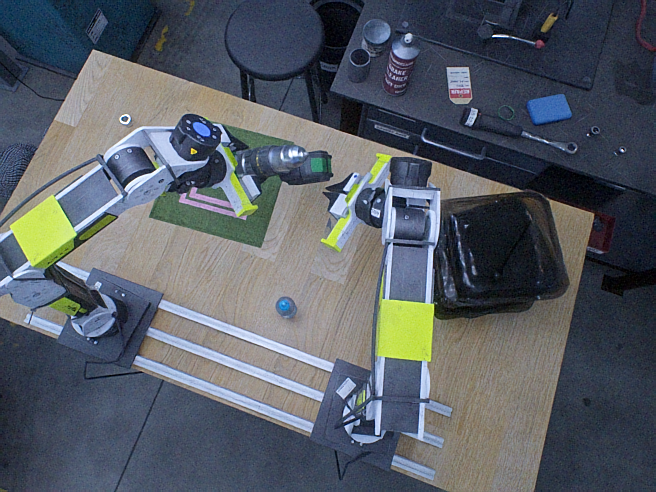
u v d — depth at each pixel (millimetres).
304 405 1033
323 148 1189
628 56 1221
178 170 617
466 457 1007
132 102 1222
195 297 1093
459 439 1016
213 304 1089
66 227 602
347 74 1209
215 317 1082
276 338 1070
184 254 1119
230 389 1042
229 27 1408
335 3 1866
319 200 1154
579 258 1117
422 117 1177
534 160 1205
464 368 1053
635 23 1246
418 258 605
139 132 606
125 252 1121
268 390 1041
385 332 585
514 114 1175
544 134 1165
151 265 1113
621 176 1137
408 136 1314
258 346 1065
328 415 1003
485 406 1033
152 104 1220
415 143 1341
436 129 1231
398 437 992
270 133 1200
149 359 1051
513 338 1070
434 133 1253
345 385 1004
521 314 1083
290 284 1101
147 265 1113
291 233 1132
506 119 1171
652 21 1247
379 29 1173
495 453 1009
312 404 1034
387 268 601
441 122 1174
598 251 1751
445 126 1171
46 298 715
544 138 1136
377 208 698
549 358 1058
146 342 1068
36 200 1154
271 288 1099
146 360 1038
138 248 1123
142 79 1239
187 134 605
